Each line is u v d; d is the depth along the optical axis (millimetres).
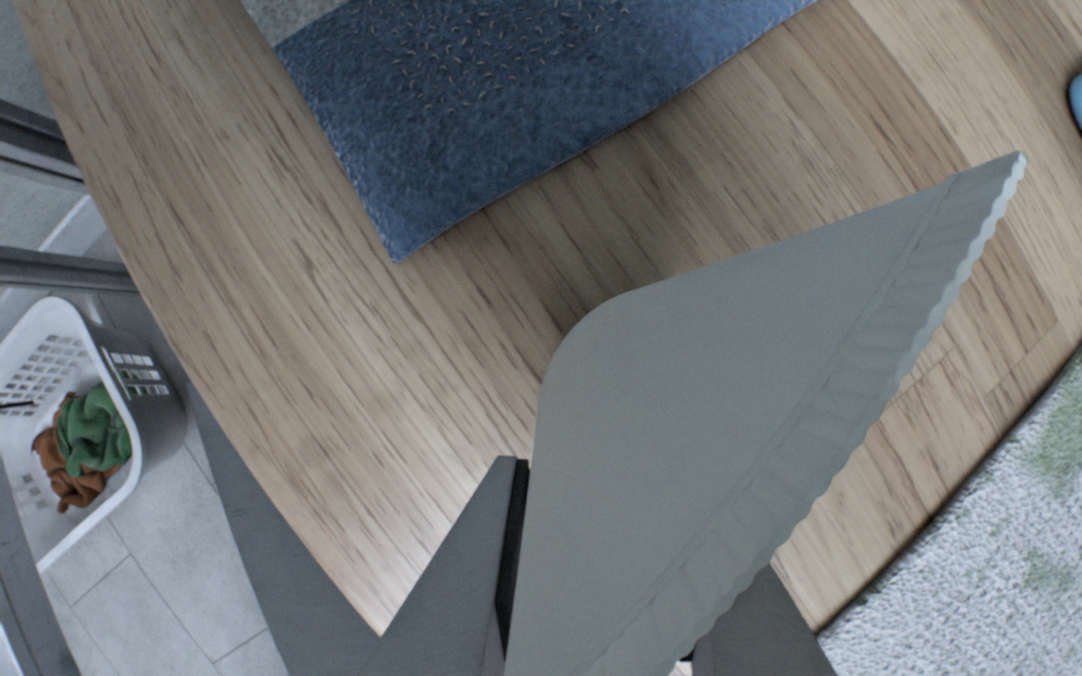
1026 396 181
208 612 1227
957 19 180
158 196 187
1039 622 179
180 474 1222
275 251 187
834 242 60
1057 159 179
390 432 187
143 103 187
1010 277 181
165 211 187
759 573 87
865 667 179
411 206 179
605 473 69
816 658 73
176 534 1225
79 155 188
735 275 77
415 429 187
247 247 187
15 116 373
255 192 187
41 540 1113
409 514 187
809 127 182
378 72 180
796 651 75
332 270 186
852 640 179
